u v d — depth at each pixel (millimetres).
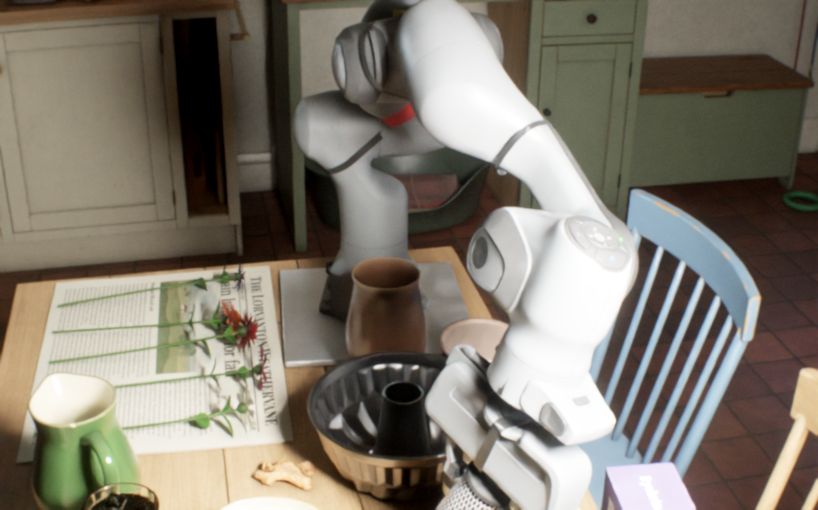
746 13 4219
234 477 1433
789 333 3208
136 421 1537
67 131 3332
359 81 1292
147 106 3338
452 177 4068
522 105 1161
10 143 3304
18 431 1518
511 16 3702
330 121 1603
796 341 3166
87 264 3600
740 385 2958
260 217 3939
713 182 4251
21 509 1366
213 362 1680
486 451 1059
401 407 1378
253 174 4118
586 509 1375
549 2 3444
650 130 3952
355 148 1623
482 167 3789
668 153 4012
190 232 3620
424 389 1515
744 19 4229
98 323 1784
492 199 4087
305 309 1817
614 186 3808
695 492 2548
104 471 1201
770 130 4052
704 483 2577
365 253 1715
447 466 1126
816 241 3777
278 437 1507
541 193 1163
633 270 1068
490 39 1318
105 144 3376
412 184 4005
